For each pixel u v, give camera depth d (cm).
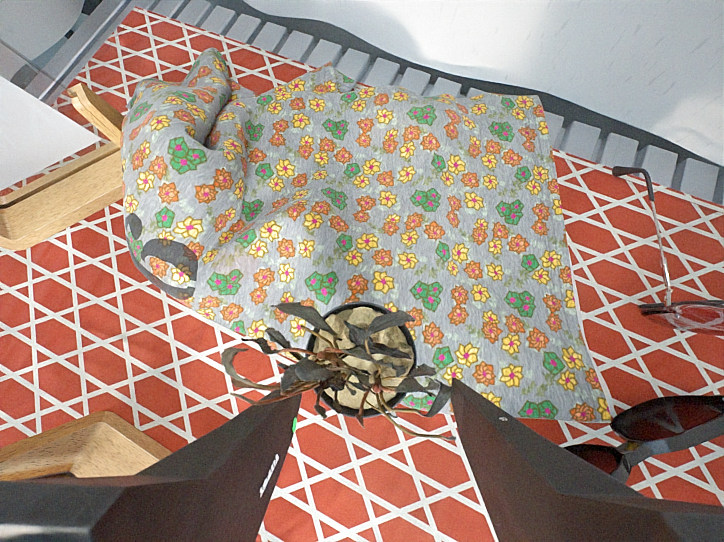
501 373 21.7
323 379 7.7
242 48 33.8
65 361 25.6
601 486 6.0
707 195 26.7
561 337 23.2
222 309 23.7
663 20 21.6
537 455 6.9
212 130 26.0
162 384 24.7
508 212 26.3
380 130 27.6
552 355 22.1
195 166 21.0
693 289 24.6
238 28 34.7
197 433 23.6
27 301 27.2
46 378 25.3
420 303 21.9
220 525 6.8
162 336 25.7
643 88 25.8
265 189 26.8
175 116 21.9
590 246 26.0
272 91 29.8
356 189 26.7
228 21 35.2
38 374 25.4
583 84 28.0
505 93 39.9
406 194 25.6
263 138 27.9
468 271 24.5
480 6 25.1
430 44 29.6
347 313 13.8
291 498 22.1
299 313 9.5
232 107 27.2
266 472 8.8
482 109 29.0
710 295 24.4
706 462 21.5
